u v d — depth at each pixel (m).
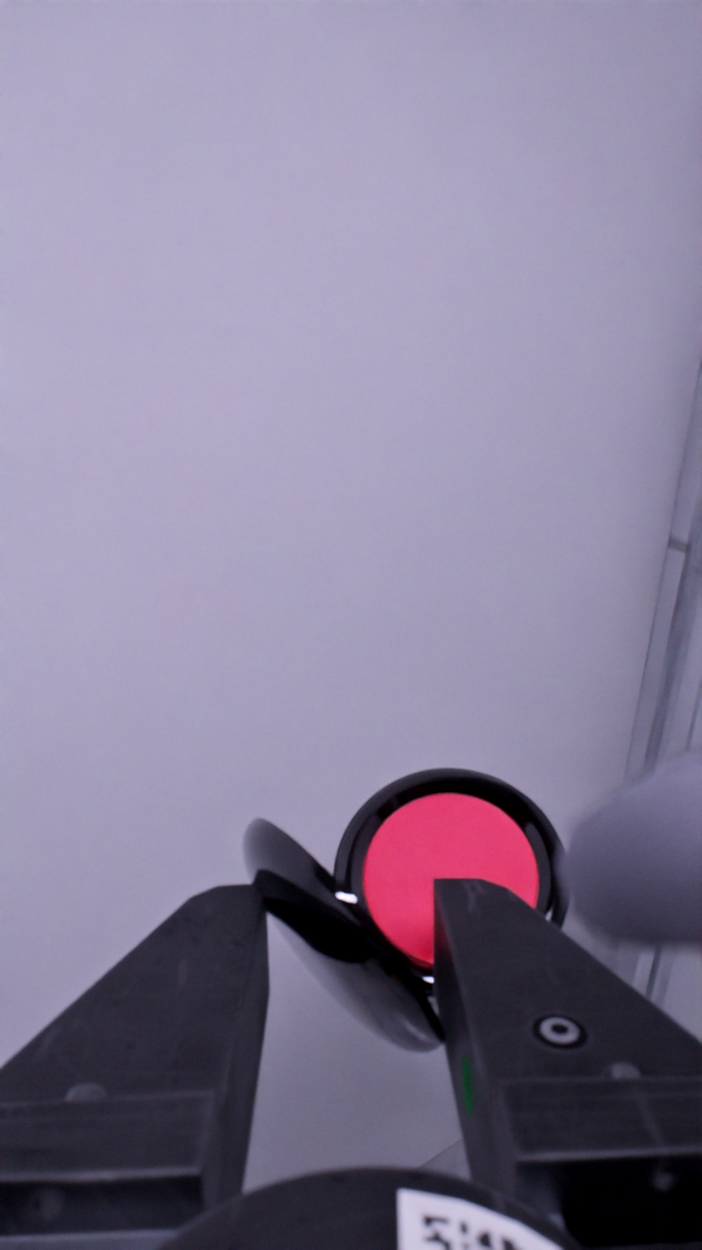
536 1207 0.095
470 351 0.259
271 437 0.233
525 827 0.212
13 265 0.184
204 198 0.200
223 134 0.197
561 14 0.234
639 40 0.251
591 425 0.300
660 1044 0.123
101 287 0.195
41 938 0.252
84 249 0.190
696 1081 0.106
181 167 0.195
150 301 0.202
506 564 0.302
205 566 0.236
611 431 0.306
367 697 0.289
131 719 0.242
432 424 0.261
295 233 0.215
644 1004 0.133
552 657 0.336
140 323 0.203
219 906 0.167
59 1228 0.093
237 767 0.269
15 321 0.188
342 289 0.228
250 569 0.245
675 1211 0.095
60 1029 0.129
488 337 0.261
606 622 0.347
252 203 0.207
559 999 0.134
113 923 0.265
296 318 0.224
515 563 0.304
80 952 0.262
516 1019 0.129
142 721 0.244
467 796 0.220
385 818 0.218
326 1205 0.077
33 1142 0.097
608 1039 0.124
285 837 0.157
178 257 0.202
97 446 0.208
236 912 0.164
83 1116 0.101
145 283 0.200
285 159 0.207
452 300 0.249
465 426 0.269
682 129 0.272
